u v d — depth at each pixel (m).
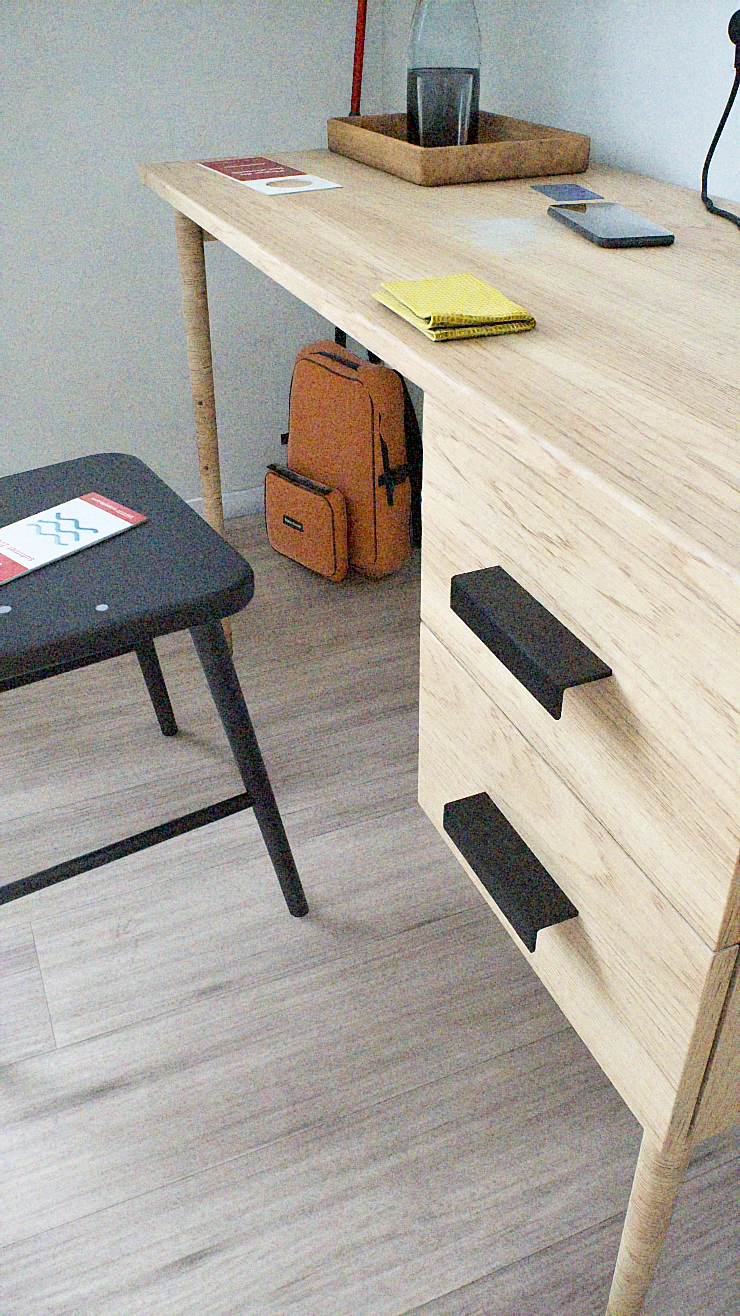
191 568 1.037
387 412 1.738
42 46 1.600
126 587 1.008
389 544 1.853
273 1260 0.926
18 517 1.136
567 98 1.349
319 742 1.536
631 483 0.519
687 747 0.521
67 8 1.587
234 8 1.676
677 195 1.121
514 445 0.593
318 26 1.739
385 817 1.402
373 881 1.307
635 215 0.995
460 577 0.654
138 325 1.878
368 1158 1.006
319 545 1.837
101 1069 1.089
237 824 1.394
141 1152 1.013
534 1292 0.901
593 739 0.606
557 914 0.674
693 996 0.569
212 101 1.736
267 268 0.931
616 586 0.547
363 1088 1.068
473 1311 0.889
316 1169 0.997
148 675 1.459
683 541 0.472
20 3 1.559
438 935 1.234
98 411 1.930
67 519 1.121
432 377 0.671
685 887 0.552
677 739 0.527
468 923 1.249
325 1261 0.925
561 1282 0.907
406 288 0.776
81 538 1.084
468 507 0.689
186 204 1.142
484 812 0.754
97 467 1.242
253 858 1.342
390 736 1.545
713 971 0.551
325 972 1.191
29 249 1.742
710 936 0.540
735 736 0.483
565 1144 1.015
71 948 1.223
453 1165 0.999
